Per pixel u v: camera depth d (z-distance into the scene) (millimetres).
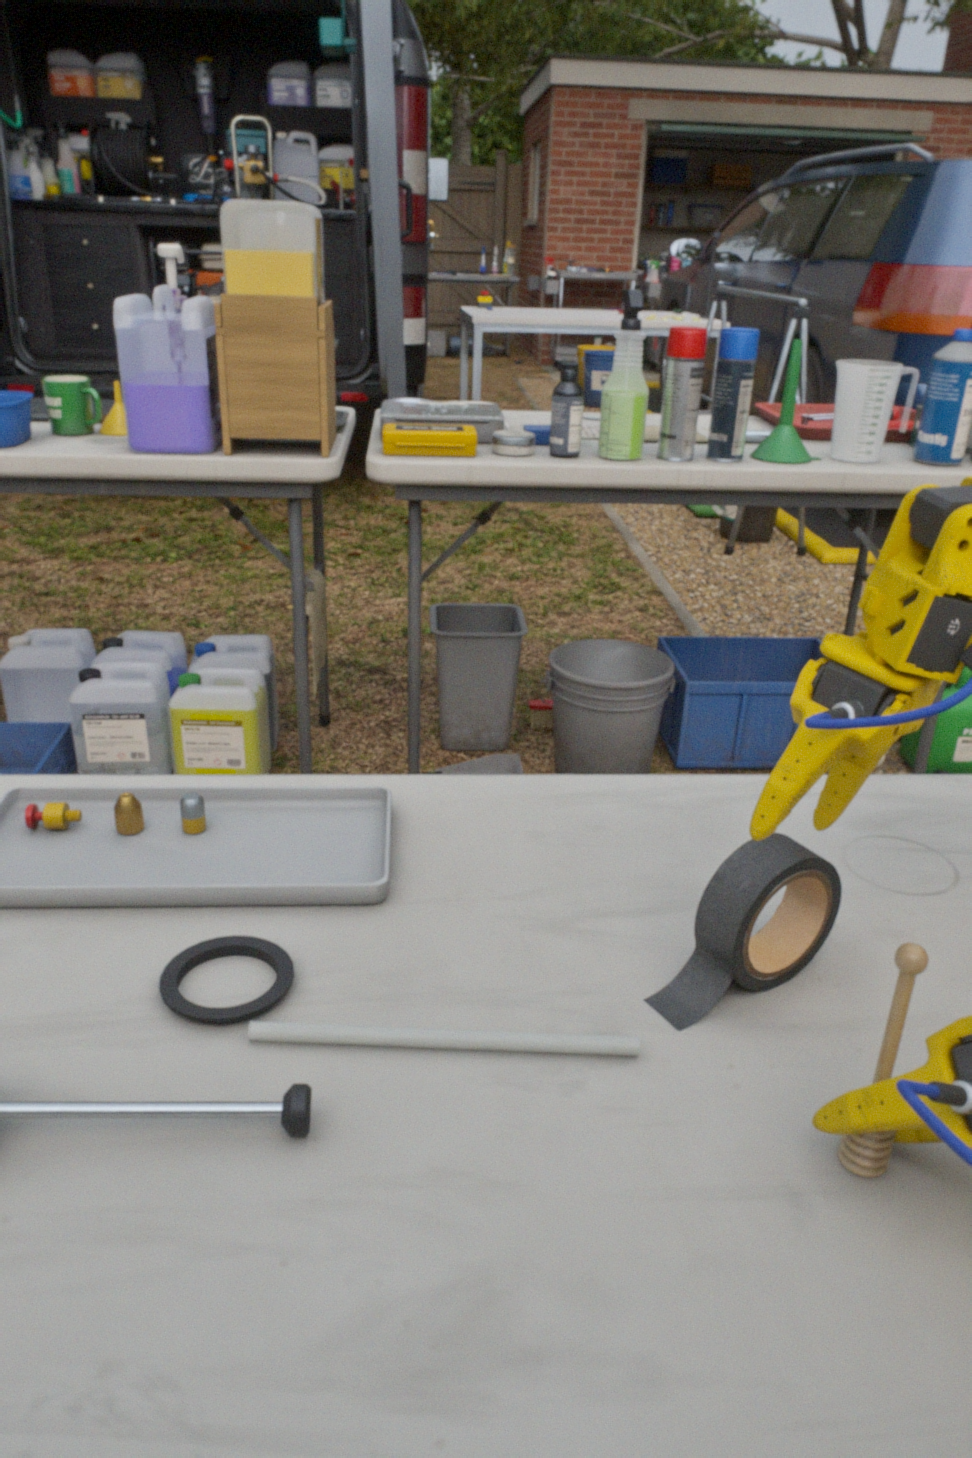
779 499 1907
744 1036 521
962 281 4007
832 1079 496
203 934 582
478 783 752
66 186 4568
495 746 2471
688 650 2600
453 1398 354
